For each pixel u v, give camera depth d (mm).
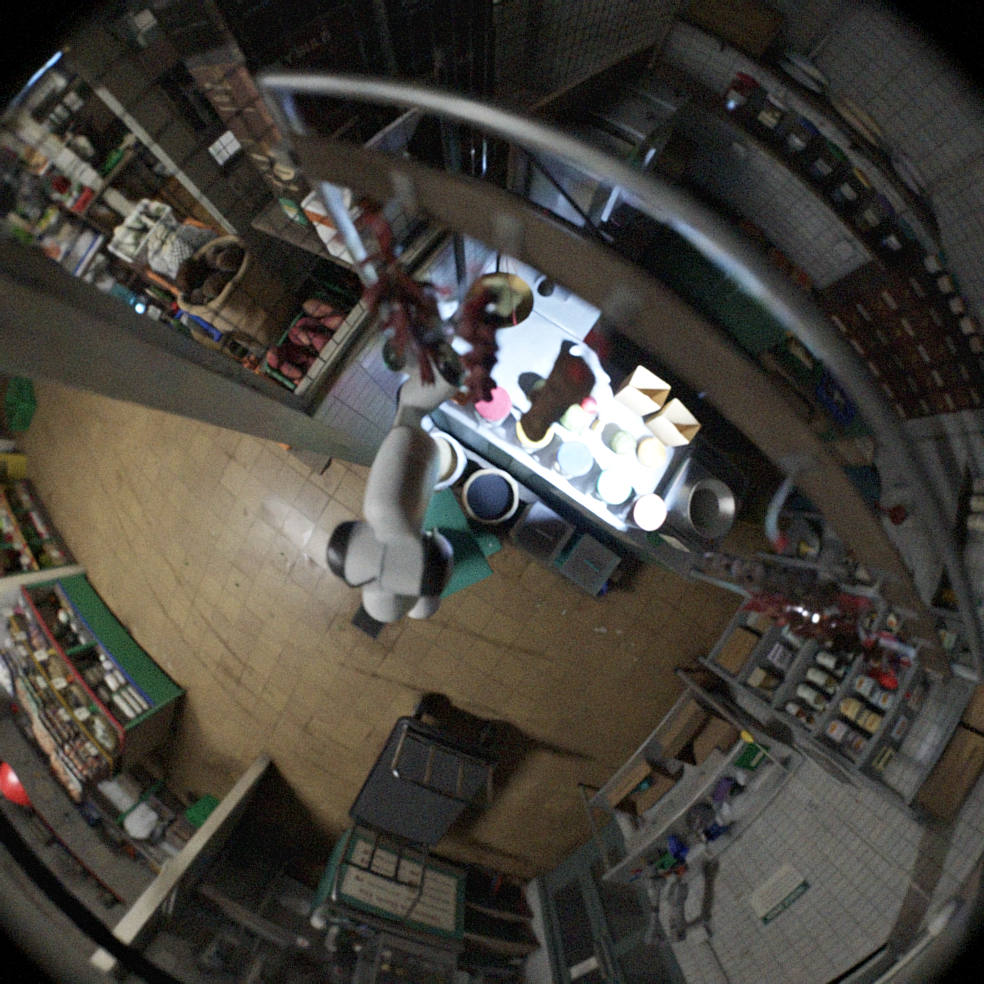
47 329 145
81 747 1090
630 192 159
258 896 1711
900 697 758
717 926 850
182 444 2001
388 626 2083
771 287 155
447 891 1777
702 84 692
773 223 1151
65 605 1627
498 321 353
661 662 2144
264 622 2058
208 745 2069
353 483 2052
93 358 215
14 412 1752
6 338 105
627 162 144
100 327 205
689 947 842
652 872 1262
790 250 1214
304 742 2090
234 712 2068
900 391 1097
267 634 2061
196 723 2061
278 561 2050
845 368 158
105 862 931
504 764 2135
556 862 2187
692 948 825
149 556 2013
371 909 1367
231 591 2045
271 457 2030
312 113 435
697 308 522
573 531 1845
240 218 714
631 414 1244
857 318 1034
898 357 976
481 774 1833
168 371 331
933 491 158
